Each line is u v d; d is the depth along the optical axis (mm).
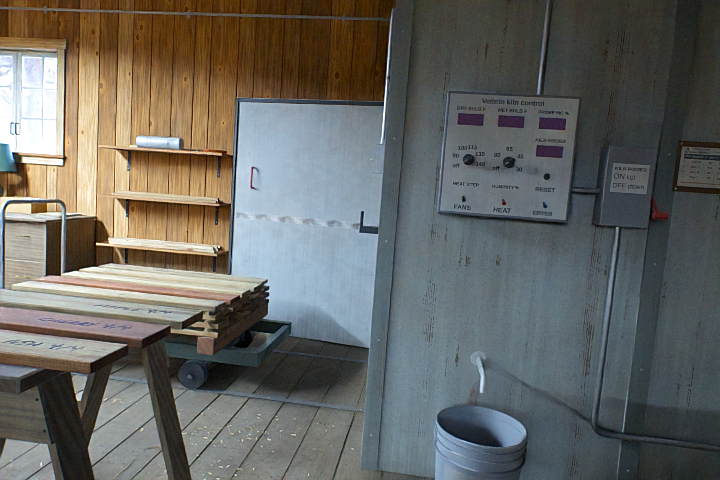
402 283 1990
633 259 1863
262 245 3776
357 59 3956
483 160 1800
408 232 1969
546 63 1796
